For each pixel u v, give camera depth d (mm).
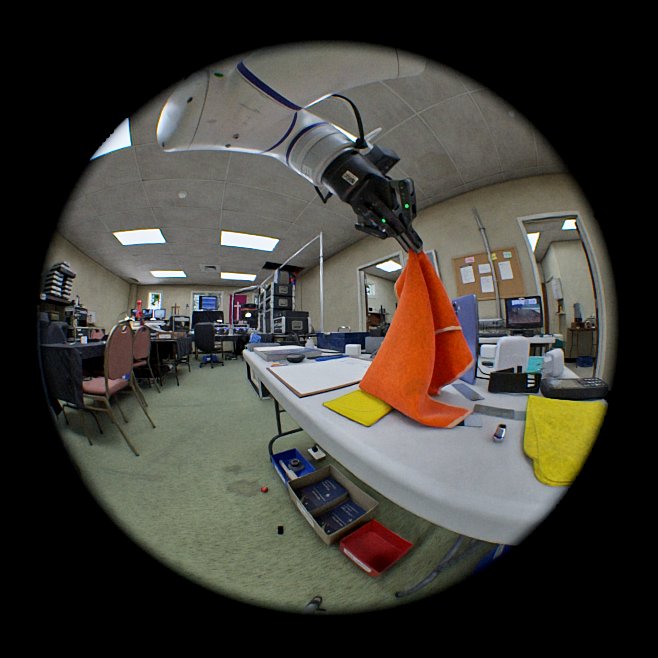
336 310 3791
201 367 3175
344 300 3551
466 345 168
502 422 92
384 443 119
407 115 513
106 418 456
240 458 780
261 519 366
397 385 164
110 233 929
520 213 745
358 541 272
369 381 216
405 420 152
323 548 245
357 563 154
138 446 470
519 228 829
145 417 830
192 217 1729
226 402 1618
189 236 2192
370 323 5133
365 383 224
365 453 112
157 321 3274
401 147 925
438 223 1747
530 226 1143
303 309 5213
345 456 128
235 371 3100
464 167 888
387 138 849
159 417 935
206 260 3360
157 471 385
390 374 183
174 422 958
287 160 157
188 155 685
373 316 5225
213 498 404
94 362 665
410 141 816
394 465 91
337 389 270
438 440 106
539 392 99
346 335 751
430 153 891
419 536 227
